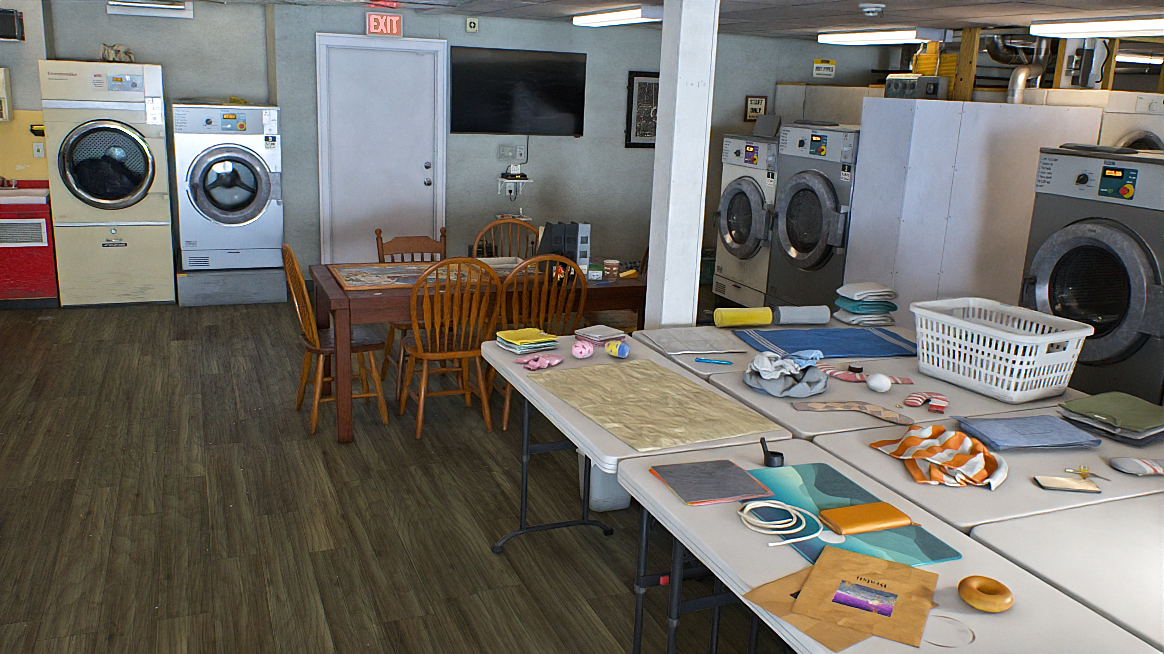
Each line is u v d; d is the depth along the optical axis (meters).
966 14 5.904
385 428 5.038
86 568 3.505
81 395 5.329
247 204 7.436
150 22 7.912
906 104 5.492
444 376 5.963
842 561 2.018
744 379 3.189
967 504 2.346
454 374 6.012
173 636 3.111
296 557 3.656
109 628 3.138
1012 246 5.971
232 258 7.514
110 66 6.894
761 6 6.034
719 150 9.279
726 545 2.080
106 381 5.584
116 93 6.951
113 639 3.079
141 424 4.939
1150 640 1.786
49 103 6.802
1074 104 6.196
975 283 5.928
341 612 3.296
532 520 4.055
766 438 2.735
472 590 3.477
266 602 3.336
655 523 3.930
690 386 3.156
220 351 6.279
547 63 8.316
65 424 4.891
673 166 3.858
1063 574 2.014
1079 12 5.452
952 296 5.882
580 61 8.425
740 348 3.642
